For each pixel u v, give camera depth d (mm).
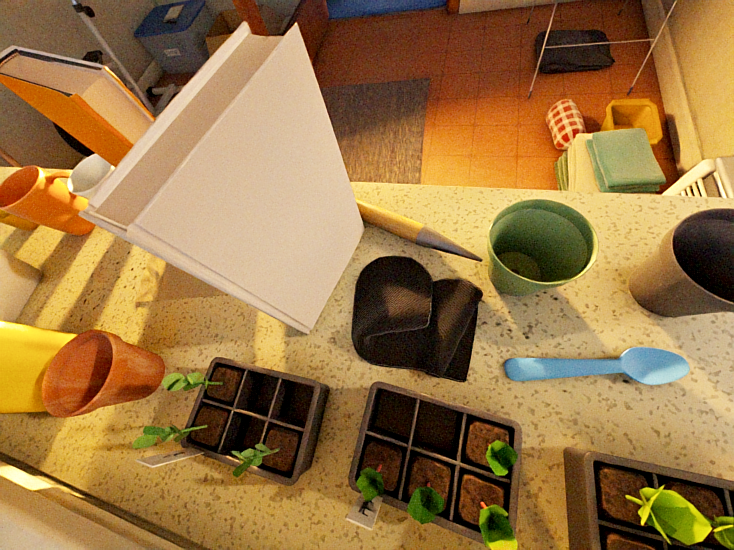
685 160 1081
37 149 1614
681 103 1139
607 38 1450
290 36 172
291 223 237
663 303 260
